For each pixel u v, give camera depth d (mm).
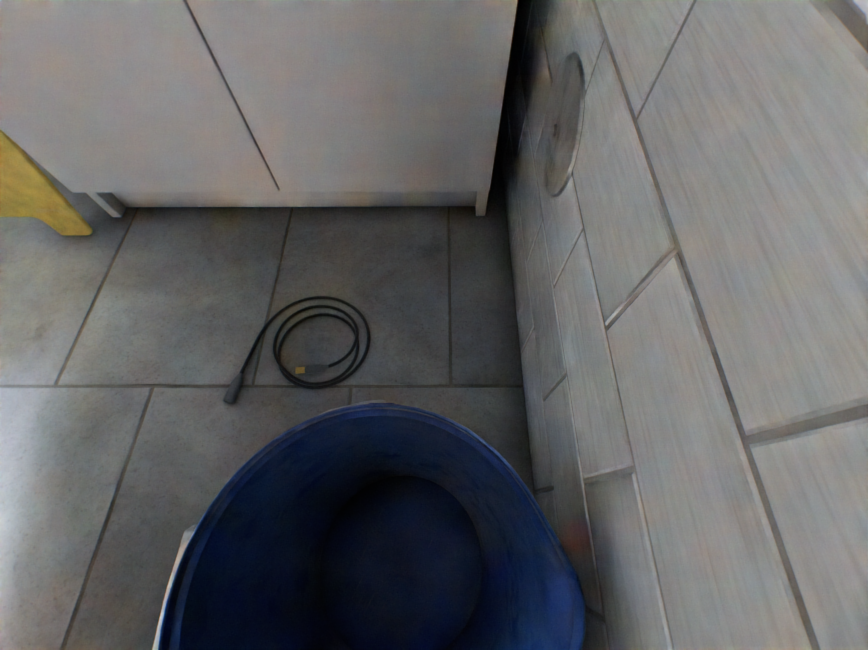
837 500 120
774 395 143
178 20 429
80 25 434
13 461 542
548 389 445
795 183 134
